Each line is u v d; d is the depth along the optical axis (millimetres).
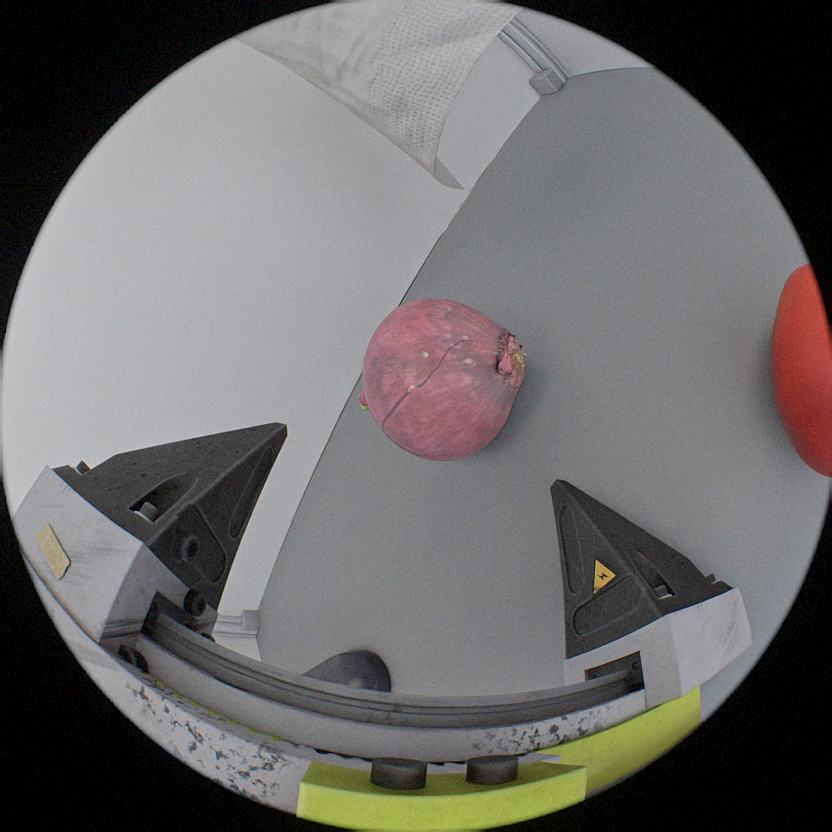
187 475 53
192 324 185
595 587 61
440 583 146
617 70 103
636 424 97
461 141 202
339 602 210
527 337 149
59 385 125
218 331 199
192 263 163
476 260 199
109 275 125
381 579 182
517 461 135
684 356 85
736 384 65
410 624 151
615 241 117
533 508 122
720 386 71
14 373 78
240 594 343
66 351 121
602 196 125
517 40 123
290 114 134
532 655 95
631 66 85
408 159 196
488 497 142
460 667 117
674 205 88
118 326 148
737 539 53
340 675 143
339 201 194
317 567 251
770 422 51
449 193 229
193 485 50
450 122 187
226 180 143
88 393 149
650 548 61
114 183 87
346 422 277
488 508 140
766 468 50
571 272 136
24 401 96
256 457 74
